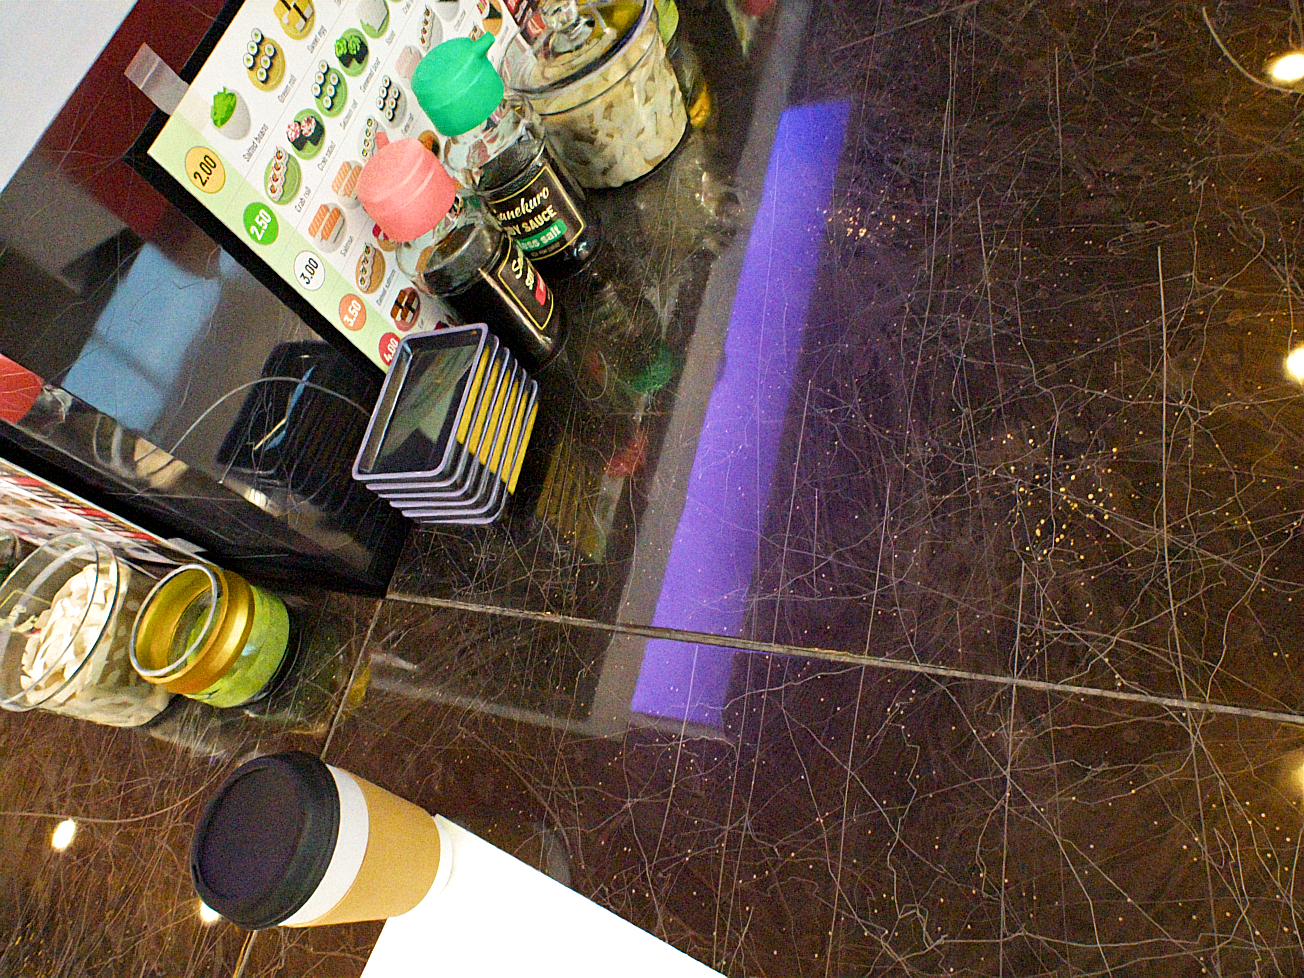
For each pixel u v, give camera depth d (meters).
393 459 0.443
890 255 0.442
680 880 0.343
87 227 0.344
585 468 0.466
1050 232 0.406
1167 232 0.379
